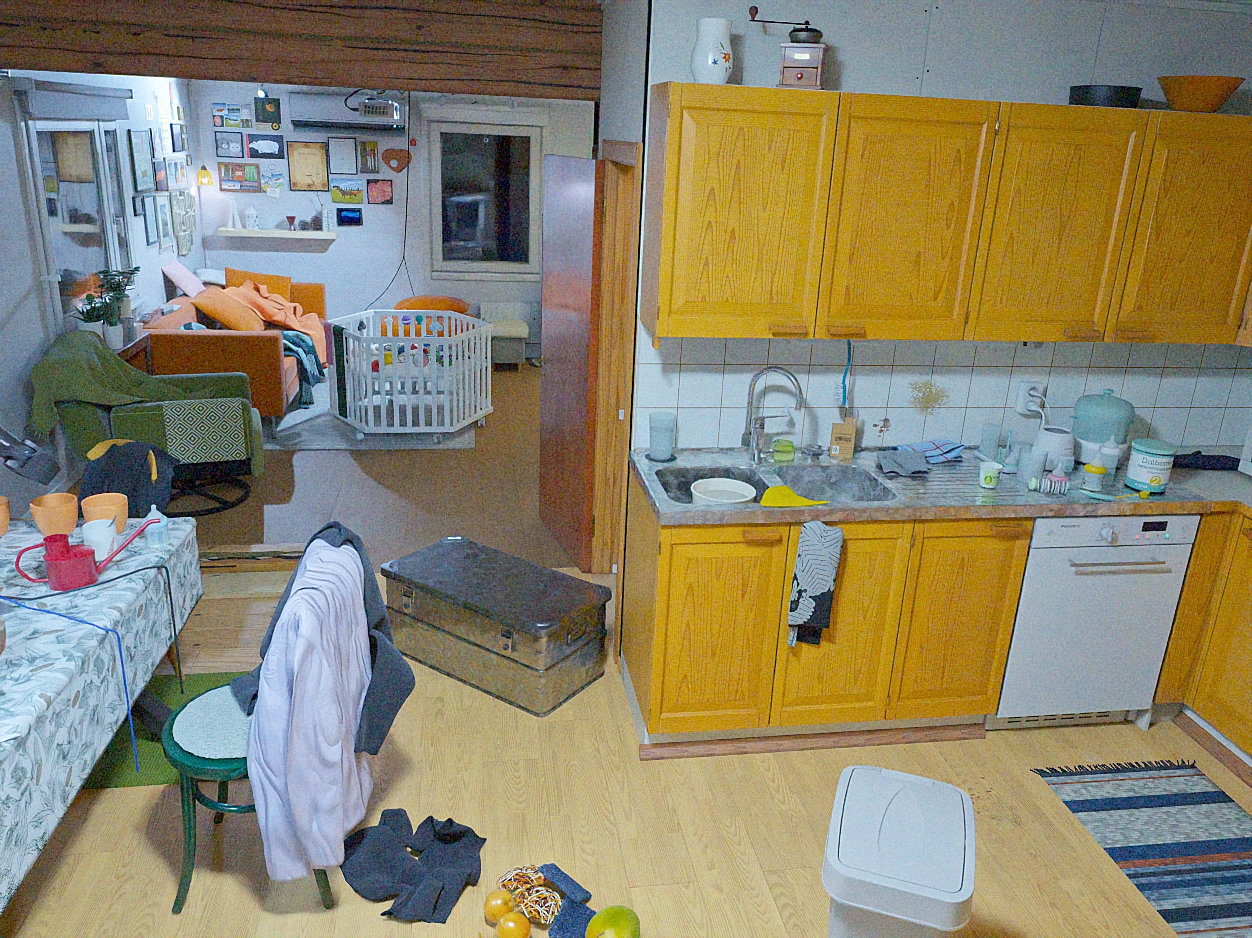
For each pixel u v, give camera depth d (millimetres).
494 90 3977
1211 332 3234
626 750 3199
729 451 3389
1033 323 3114
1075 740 3374
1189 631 3308
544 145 8090
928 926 1852
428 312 6804
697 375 3296
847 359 3368
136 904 2480
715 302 2917
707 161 2774
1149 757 3298
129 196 6141
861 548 2986
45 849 2649
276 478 5460
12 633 2277
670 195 2788
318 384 7417
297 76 3839
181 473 4798
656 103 2873
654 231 2925
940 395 3474
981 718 3364
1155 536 3146
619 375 4167
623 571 3582
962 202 2945
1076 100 3045
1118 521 3102
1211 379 3642
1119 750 3329
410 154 7932
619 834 2813
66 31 3655
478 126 7947
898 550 3010
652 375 3269
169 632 2770
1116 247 3075
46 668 2135
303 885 2569
